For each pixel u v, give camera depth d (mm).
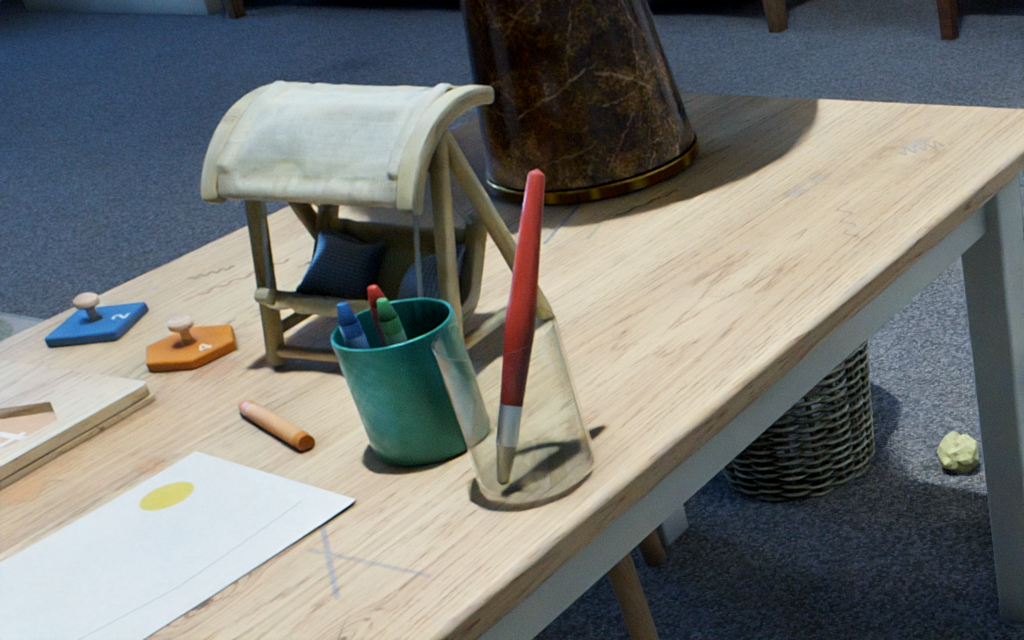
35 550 769
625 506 775
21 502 818
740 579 1602
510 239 908
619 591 1406
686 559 1648
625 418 828
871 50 3436
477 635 691
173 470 828
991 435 1357
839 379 1672
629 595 1409
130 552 756
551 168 1135
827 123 1262
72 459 858
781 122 1278
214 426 876
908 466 1772
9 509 813
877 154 1177
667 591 1597
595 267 1031
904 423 1865
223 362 957
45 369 945
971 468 1745
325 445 839
